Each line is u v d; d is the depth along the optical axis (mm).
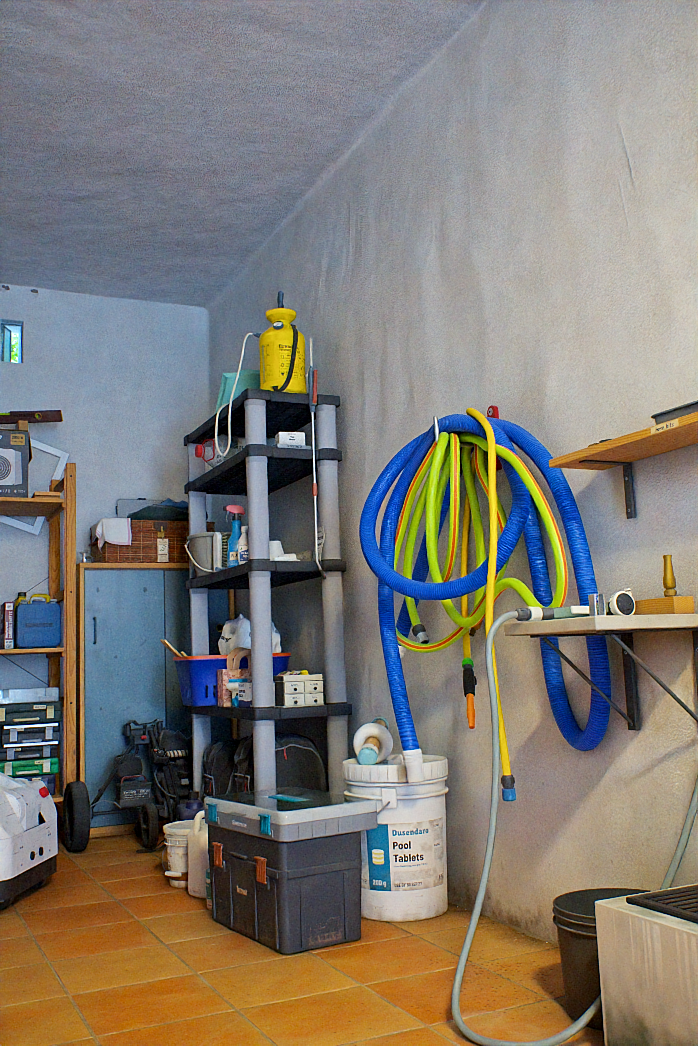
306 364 4466
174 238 4875
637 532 2500
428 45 3425
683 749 2339
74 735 4696
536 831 2844
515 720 2949
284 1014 2278
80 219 4637
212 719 5134
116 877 3851
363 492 3911
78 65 3444
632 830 2487
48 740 4723
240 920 2969
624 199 2576
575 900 2347
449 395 3347
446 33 3358
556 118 2841
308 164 4202
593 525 2650
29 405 5340
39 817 3851
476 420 2885
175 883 3635
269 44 3379
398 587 2916
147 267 5226
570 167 2775
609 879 2557
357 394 3994
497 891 3014
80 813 4348
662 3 2465
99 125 3840
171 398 5685
